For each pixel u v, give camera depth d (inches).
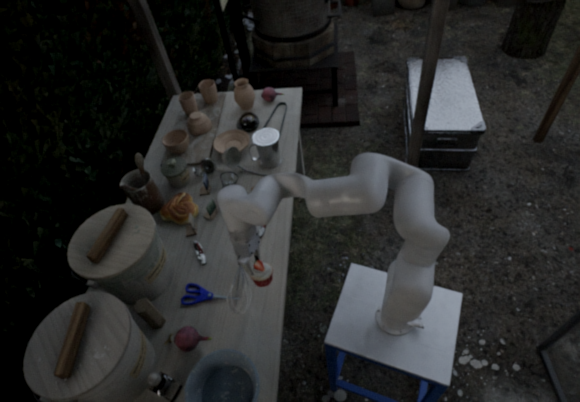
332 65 106.22
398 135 107.70
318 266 83.99
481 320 72.10
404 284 34.54
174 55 100.58
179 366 43.81
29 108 55.88
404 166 32.69
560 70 117.84
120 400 39.82
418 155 89.00
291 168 62.20
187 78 110.93
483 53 128.73
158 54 73.66
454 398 64.32
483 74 121.20
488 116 108.29
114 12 73.22
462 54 129.82
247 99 71.26
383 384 67.12
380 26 148.88
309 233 89.92
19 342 49.75
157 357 44.80
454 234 84.90
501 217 86.21
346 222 90.64
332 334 48.72
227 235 55.08
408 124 99.78
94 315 38.41
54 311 39.26
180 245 54.95
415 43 137.83
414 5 152.00
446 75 100.34
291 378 69.69
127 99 76.00
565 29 132.23
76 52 61.52
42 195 55.24
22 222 62.34
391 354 46.24
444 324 47.75
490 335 70.14
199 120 68.41
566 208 85.60
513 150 98.81
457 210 88.93
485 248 81.72
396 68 129.06
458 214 88.18
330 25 106.65
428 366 44.84
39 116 54.42
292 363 71.38
